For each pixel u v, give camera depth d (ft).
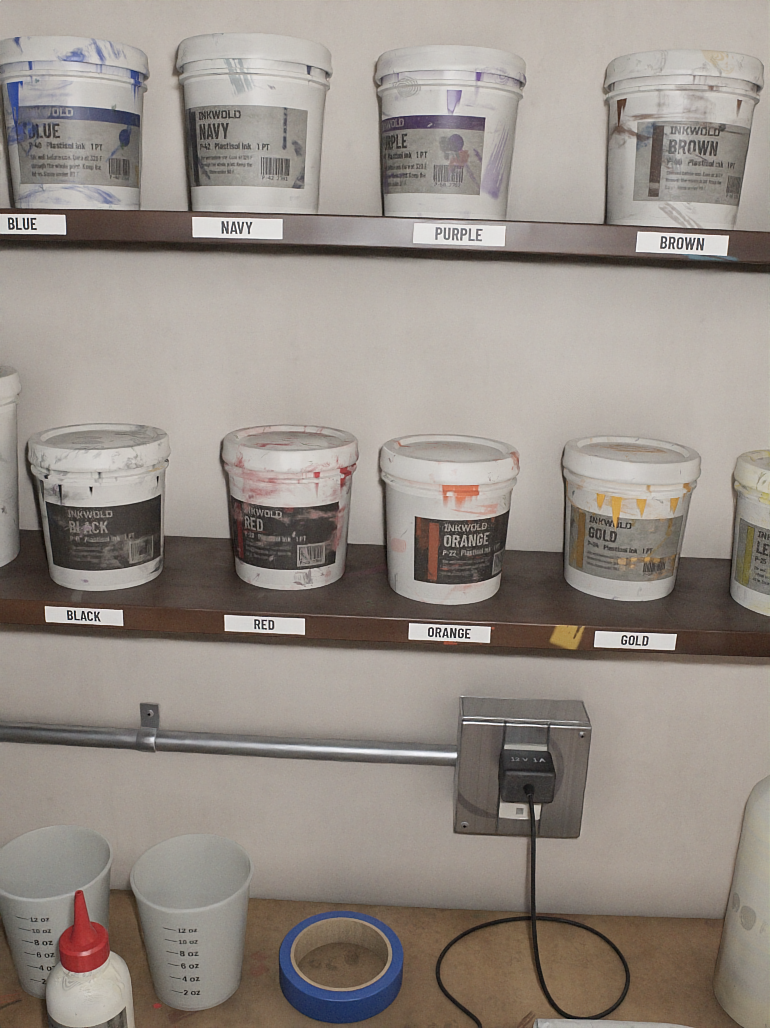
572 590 2.108
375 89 2.091
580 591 2.104
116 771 2.626
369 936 2.503
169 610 1.941
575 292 2.202
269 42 1.666
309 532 2.020
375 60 2.073
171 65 2.091
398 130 1.813
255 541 2.033
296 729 2.563
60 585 2.037
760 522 1.958
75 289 2.245
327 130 2.120
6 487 2.109
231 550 2.304
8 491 2.120
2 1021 2.220
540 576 2.192
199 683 2.535
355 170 2.143
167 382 2.302
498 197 1.859
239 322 2.253
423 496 1.933
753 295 2.186
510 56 1.758
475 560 1.978
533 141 2.109
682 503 2.015
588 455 2.001
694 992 2.388
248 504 2.014
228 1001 2.321
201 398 2.310
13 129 1.788
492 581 2.036
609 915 2.675
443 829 2.637
